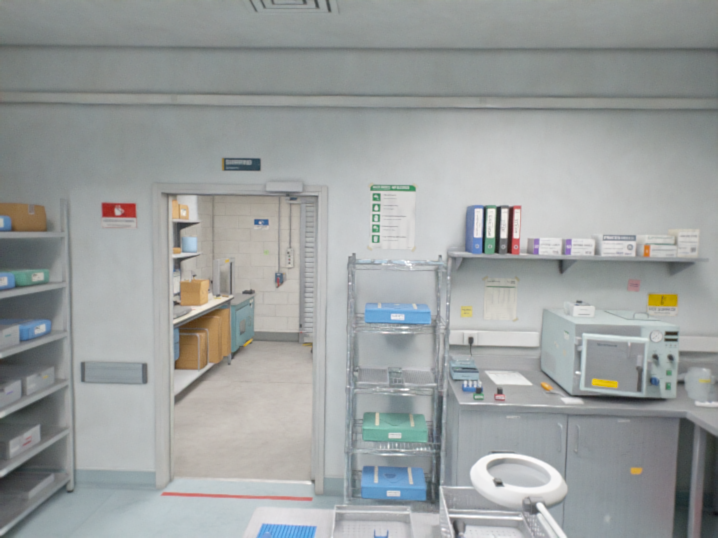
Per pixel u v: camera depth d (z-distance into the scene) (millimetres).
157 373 3397
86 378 3410
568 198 3220
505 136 3205
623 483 2655
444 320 3071
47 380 3189
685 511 3313
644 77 3147
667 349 2707
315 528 1501
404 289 3304
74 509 3202
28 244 3375
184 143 3285
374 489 3000
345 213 3280
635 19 2708
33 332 3051
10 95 3263
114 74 3268
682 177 3185
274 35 3010
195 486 3503
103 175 3320
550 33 2909
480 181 3233
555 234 3241
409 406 3363
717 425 2397
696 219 3201
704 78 3135
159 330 3375
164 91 3264
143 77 3262
